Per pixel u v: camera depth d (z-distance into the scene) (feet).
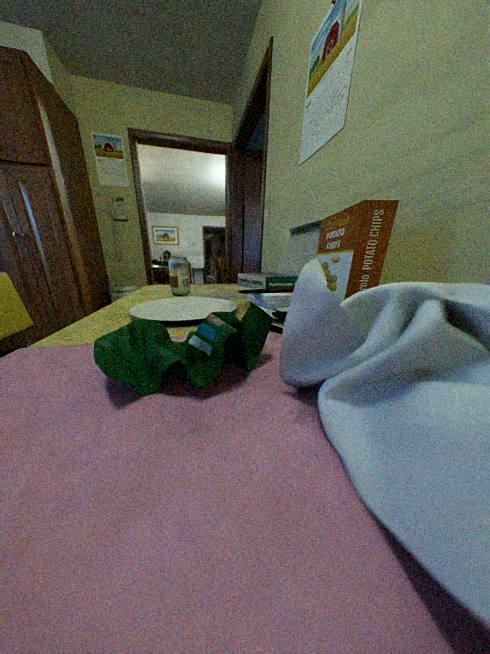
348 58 2.008
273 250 4.053
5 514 0.255
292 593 0.195
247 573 0.207
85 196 5.856
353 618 0.181
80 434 0.375
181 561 0.216
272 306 1.425
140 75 5.392
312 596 0.193
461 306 0.283
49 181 4.481
